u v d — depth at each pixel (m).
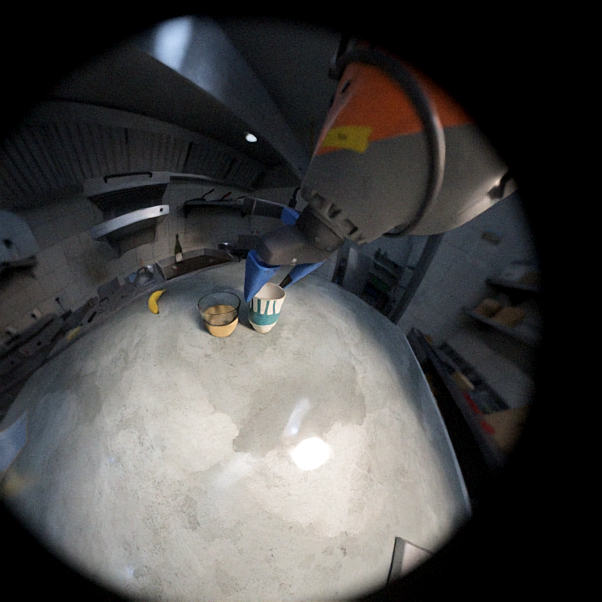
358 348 0.238
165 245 0.963
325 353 0.243
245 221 1.470
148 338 0.261
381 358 0.184
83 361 0.117
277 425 0.132
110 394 0.104
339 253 0.899
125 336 0.251
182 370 0.209
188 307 0.375
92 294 0.479
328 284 0.613
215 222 1.203
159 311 0.356
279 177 0.736
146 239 0.756
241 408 0.161
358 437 0.059
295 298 0.437
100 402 0.075
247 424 0.137
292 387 0.188
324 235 0.083
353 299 0.498
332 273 1.090
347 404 0.127
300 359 0.237
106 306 0.442
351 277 2.002
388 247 0.965
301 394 0.174
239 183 0.885
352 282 2.030
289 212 0.112
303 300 0.430
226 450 0.095
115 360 0.178
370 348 0.227
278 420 0.139
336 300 0.458
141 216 0.376
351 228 0.051
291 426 0.126
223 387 0.191
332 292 0.524
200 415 0.143
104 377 0.126
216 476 0.052
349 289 2.175
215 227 1.250
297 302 0.416
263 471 0.061
